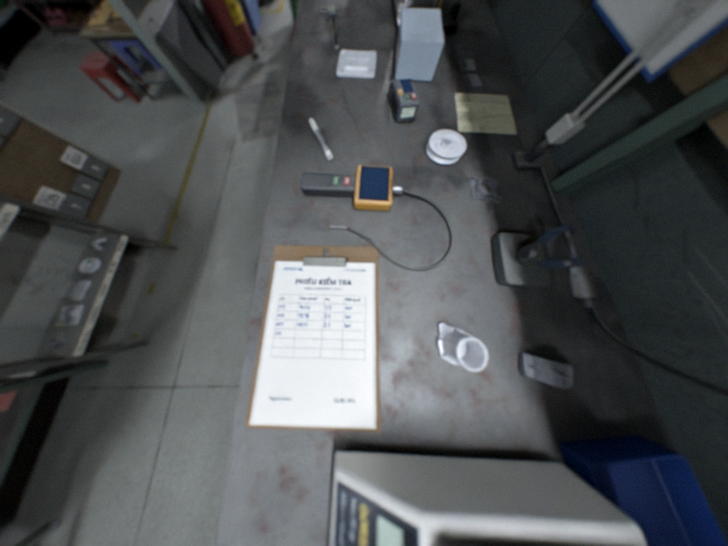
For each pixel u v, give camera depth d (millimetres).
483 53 487
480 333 281
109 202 1013
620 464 232
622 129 295
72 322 804
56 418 953
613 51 304
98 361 1031
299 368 265
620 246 299
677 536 212
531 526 156
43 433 934
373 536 168
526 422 248
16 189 730
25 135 752
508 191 358
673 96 247
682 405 244
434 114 421
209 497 857
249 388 262
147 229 1195
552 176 367
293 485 230
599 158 288
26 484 875
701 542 203
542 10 418
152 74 1772
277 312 289
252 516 222
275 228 337
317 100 437
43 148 795
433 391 259
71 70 1798
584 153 345
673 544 210
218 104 1642
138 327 1083
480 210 345
